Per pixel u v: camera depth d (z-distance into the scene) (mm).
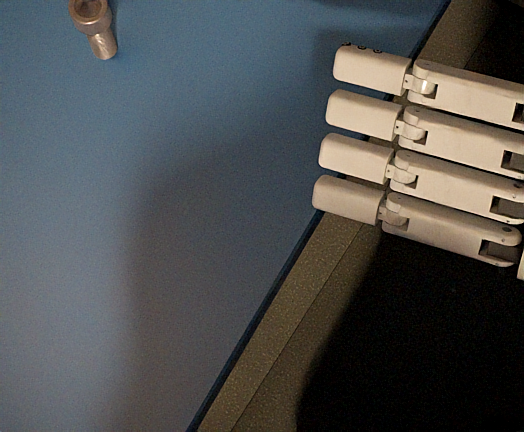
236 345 494
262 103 530
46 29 545
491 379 1263
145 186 518
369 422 1252
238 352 501
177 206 515
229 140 524
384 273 1304
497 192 439
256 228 510
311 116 527
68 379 492
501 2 1399
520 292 1293
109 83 535
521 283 1296
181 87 533
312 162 520
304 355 1277
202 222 512
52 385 491
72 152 525
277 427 1253
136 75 536
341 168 461
